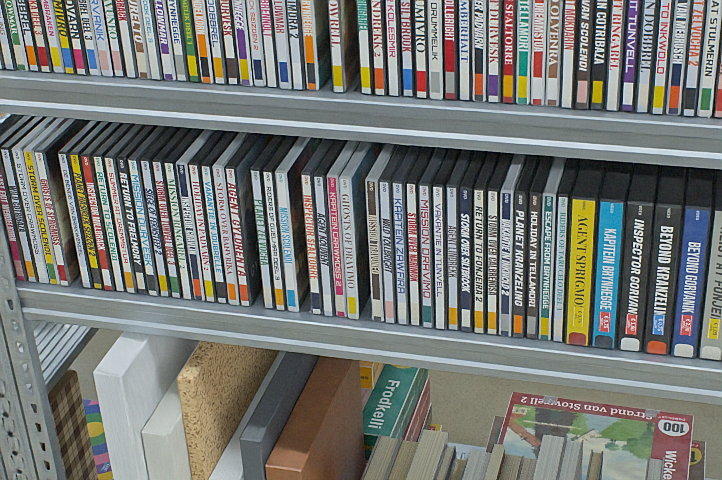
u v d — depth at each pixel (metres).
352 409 1.846
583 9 1.215
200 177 1.440
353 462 1.883
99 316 1.569
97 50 1.391
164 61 1.372
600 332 1.397
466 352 1.447
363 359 1.487
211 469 1.656
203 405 1.605
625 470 1.982
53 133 1.518
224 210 1.450
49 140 1.501
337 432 1.776
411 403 2.090
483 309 1.425
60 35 1.390
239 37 1.332
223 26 1.331
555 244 1.360
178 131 1.506
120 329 1.566
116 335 2.930
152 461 1.594
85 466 2.088
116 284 1.553
